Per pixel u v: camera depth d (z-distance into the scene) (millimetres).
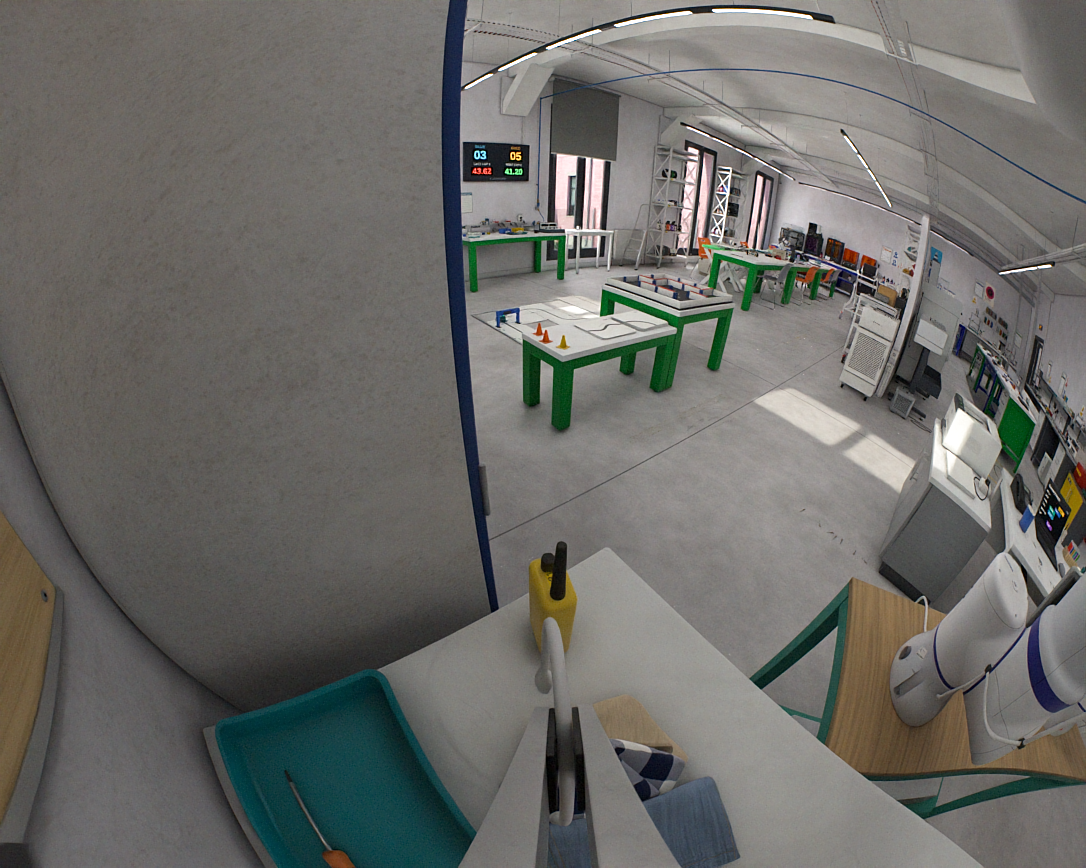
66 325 72
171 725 151
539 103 4439
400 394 300
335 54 125
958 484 996
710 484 1927
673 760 243
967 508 904
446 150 224
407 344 282
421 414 322
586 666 359
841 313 5502
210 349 186
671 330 2428
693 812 207
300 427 257
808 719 726
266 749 224
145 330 143
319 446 275
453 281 287
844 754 302
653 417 2449
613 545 1598
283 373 230
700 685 335
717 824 194
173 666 234
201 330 175
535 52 2162
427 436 337
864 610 508
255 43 73
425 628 486
